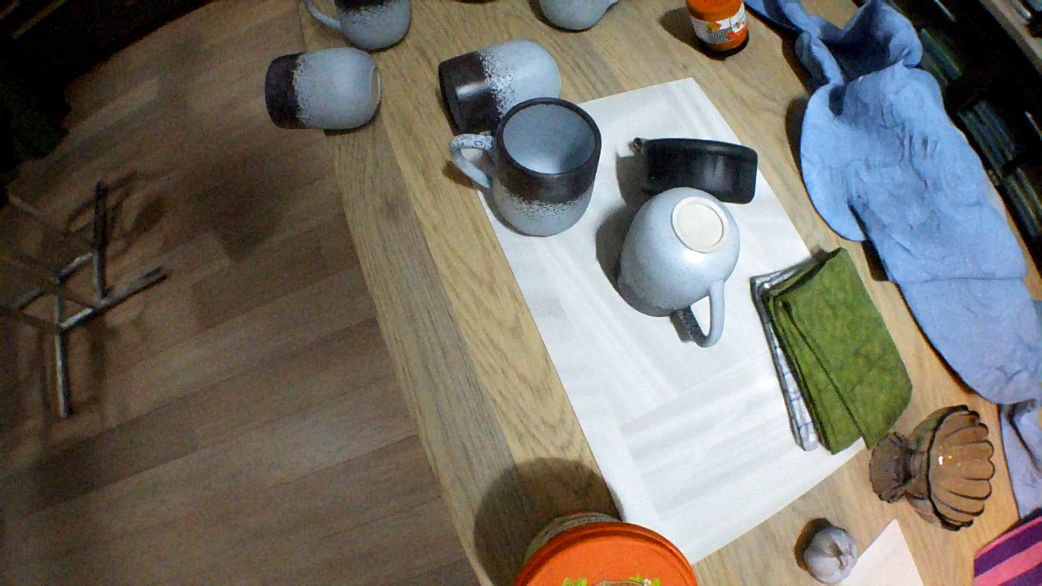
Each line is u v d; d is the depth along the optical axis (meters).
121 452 1.149
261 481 1.157
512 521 0.323
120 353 1.248
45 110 0.885
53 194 1.444
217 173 1.460
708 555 0.315
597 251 0.386
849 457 0.335
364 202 0.399
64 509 1.064
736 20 0.402
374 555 1.113
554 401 0.351
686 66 0.463
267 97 0.353
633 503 0.326
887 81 0.328
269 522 1.123
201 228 1.392
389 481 1.177
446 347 0.362
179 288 1.324
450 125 0.426
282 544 1.106
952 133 0.310
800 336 0.340
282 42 1.671
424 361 0.358
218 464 1.163
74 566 1.005
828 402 0.324
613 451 0.338
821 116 0.404
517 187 0.307
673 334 0.366
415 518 1.150
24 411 1.154
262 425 1.207
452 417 0.345
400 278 0.378
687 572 0.209
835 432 0.317
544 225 0.344
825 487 0.331
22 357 1.216
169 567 1.051
